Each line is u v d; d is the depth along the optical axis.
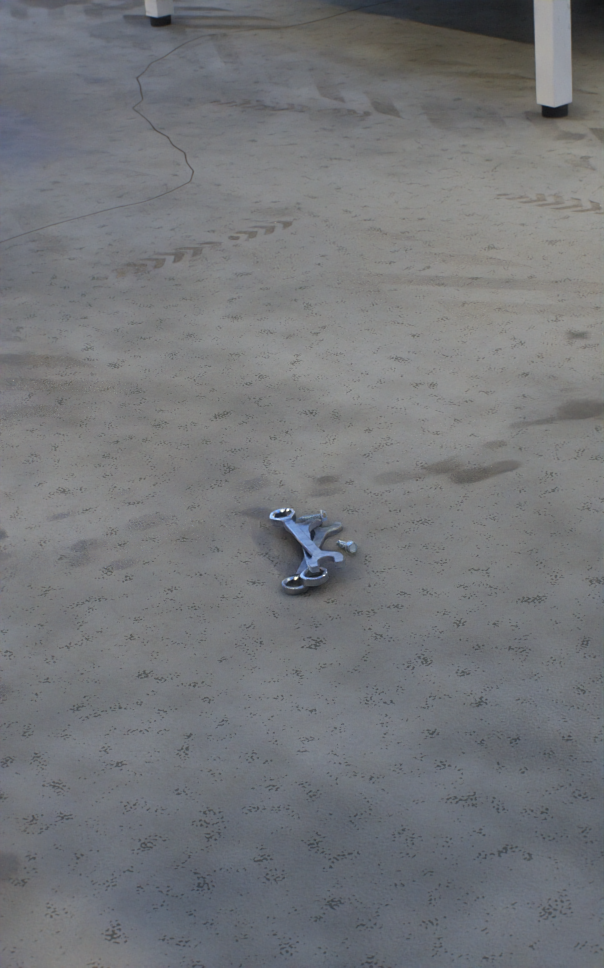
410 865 1.253
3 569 1.655
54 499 1.768
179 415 1.914
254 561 1.634
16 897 1.254
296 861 1.265
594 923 1.188
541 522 1.657
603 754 1.346
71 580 1.628
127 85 3.068
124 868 1.272
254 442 1.845
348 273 2.234
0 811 1.340
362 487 1.742
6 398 1.984
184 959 1.187
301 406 1.911
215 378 1.990
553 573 1.578
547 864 1.243
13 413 1.949
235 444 1.844
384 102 2.867
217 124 2.829
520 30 3.195
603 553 1.601
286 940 1.196
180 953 1.192
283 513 1.682
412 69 3.024
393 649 1.491
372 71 3.031
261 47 3.223
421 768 1.348
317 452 1.814
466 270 2.214
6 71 3.209
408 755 1.363
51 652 1.526
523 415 1.853
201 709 1.436
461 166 2.563
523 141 2.642
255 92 2.972
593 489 1.705
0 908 1.245
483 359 1.981
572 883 1.224
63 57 3.265
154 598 1.590
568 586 1.557
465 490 1.722
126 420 1.913
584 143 2.613
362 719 1.408
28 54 3.303
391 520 1.681
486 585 1.568
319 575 1.604
